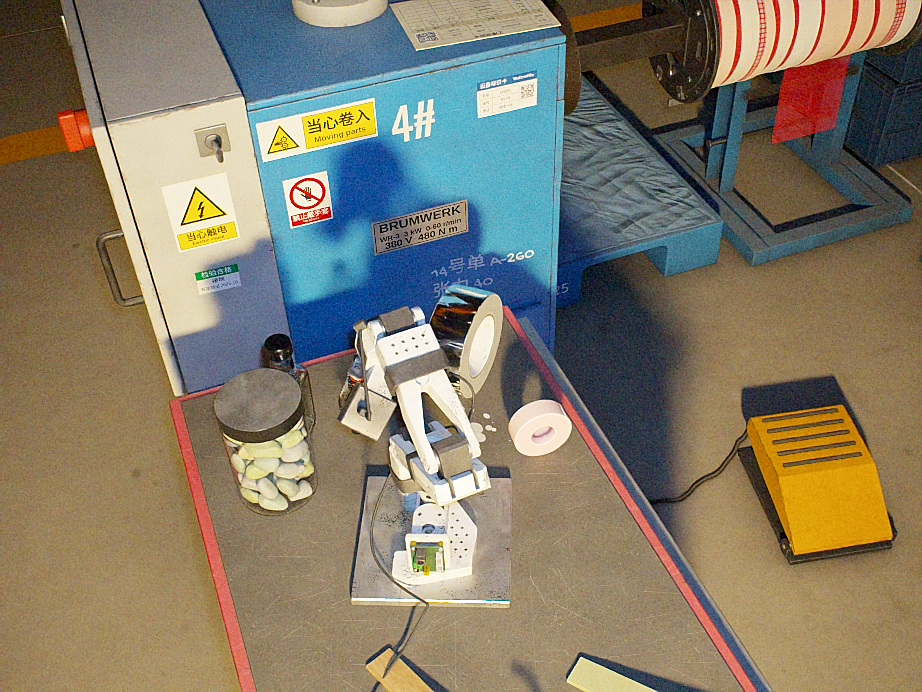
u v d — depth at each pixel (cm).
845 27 179.7
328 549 113.4
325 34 145.6
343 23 146.8
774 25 173.9
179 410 129.7
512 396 129.5
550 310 177.5
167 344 151.9
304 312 157.7
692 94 180.9
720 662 102.3
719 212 291.6
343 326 162.4
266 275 150.6
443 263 161.7
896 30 185.4
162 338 150.9
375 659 103.1
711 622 105.9
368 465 122.0
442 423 126.5
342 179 145.0
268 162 138.9
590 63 174.5
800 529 209.9
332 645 104.8
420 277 161.8
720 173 301.7
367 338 99.8
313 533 115.0
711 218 274.5
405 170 147.9
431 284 163.6
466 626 106.0
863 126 312.8
